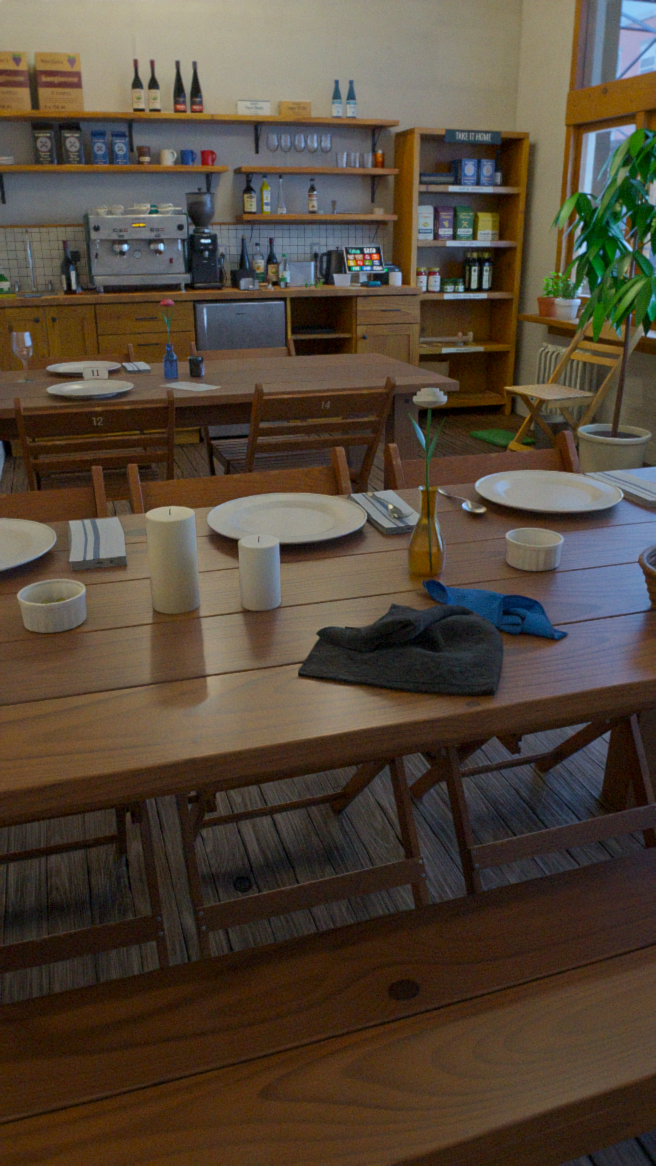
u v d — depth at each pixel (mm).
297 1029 892
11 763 811
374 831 1889
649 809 1751
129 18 4912
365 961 978
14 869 1773
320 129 5456
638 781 1790
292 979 954
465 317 6206
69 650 1033
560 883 1094
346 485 1744
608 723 1805
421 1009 916
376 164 5545
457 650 990
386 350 5498
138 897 1699
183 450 5237
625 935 1009
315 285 5228
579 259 4173
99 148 4986
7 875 1756
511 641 1051
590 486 1628
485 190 5568
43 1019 901
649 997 924
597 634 1068
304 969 967
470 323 6235
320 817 1936
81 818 1932
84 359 3458
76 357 3451
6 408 2510
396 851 1827
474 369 6378
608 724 1805
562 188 5383
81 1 4809
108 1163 755
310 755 858
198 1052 865
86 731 864
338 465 1752
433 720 888
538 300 5433
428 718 887
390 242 5861
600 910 1048
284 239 5639
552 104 5361
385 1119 796
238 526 1428
